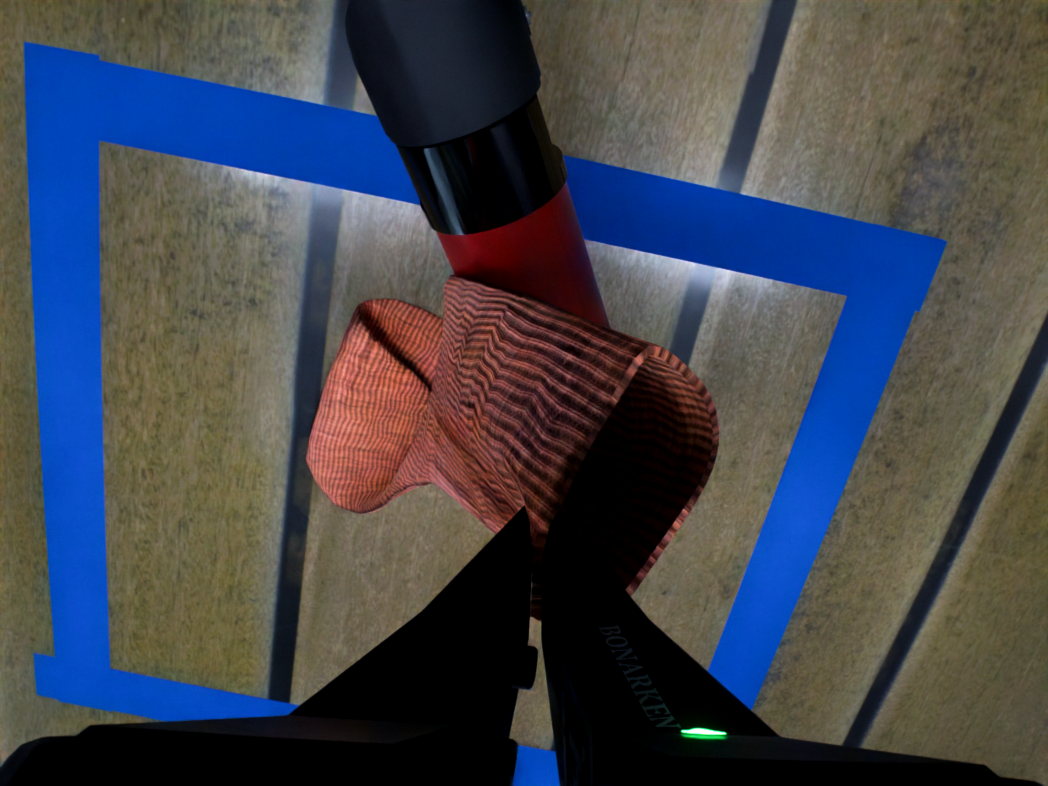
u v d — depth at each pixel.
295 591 0.335
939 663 0.340
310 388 0.298
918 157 0.259
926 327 0.282
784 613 0.331
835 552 0.319
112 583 0.337
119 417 0.306
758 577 0.325
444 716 0.070
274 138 0.263
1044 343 0.282
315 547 0.326
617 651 0.081
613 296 0.281
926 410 0.294
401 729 0.061
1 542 0.330
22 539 0.329
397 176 0.267
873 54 0.247
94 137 0.264
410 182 0.267
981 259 0.271
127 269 0.282
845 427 0.297
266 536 0.325
